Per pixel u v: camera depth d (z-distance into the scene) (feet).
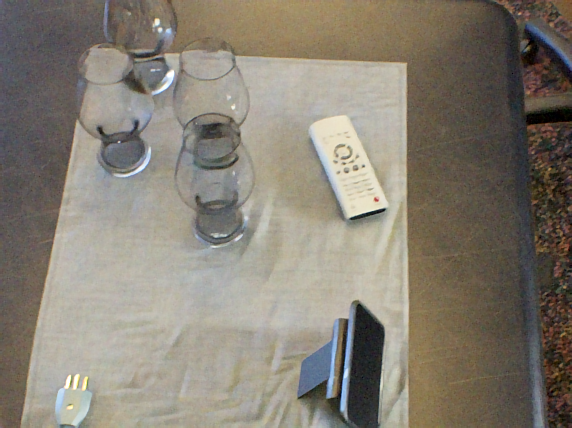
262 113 4.923
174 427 4.165
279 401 4.222
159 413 4.193
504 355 4.339
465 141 4.860
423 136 4.869
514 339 4.377
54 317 4.397
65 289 4.462
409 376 4.283
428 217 4.655
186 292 4.459
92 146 4.823
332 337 4.143
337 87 5.001
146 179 4.737
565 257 7.532
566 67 7.812
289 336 4.363
